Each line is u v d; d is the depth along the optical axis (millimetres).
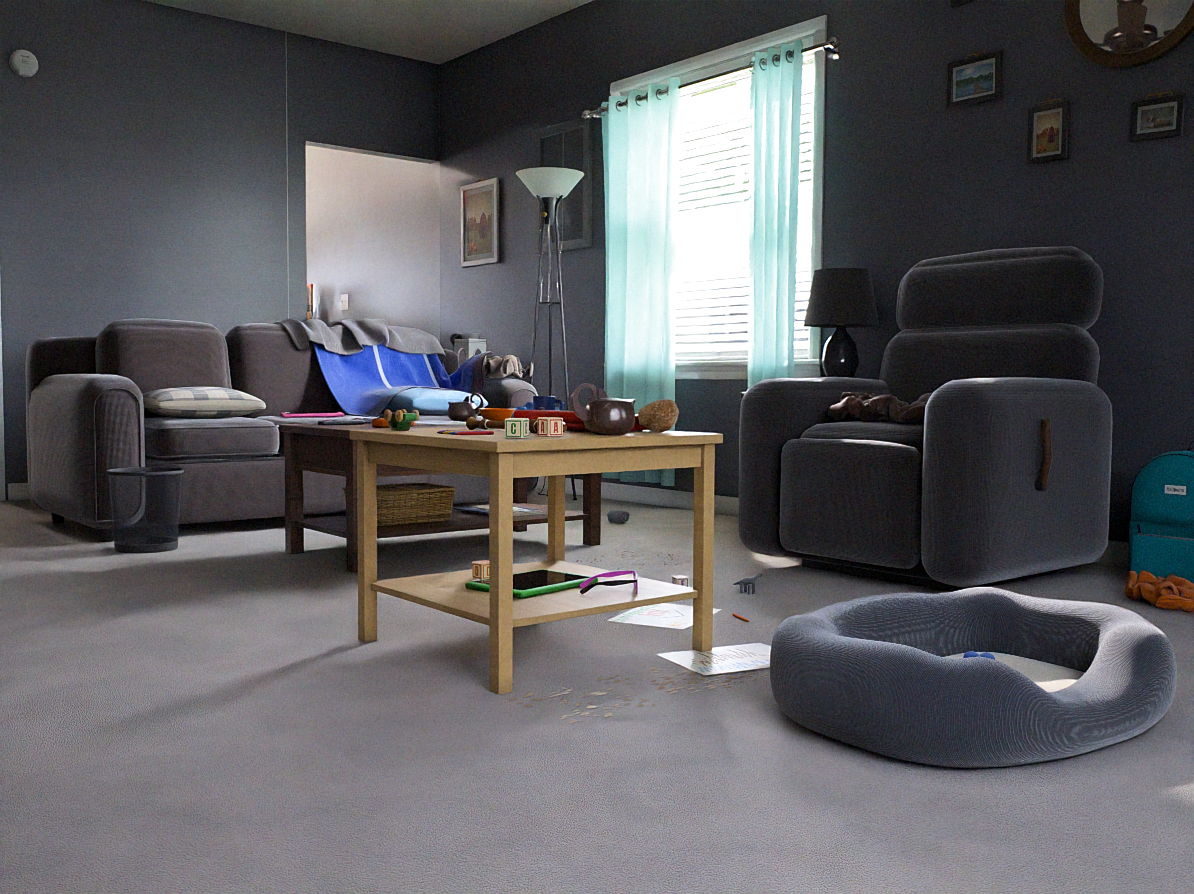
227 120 6244
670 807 1609
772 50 4794
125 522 4082
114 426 4117
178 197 6093
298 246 6545
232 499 4442
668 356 5359
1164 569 3350
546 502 5697
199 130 6148
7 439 5614
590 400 2419
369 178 7854
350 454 3558
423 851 1453
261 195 6389
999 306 3722
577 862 1423
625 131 5617
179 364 4800
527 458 2211
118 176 5890
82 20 5742
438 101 7095
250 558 3838
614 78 5767
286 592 3225
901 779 1730
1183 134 3587
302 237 6559
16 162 5580
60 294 5738
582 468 2301
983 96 4117
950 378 3795
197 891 1335
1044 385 3302
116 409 4120
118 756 1811
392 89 6885
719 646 2598
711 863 1422
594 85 5894
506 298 6587
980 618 2299
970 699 1725
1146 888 1360
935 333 3918
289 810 1588
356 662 2427
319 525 3820
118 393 4129
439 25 6309
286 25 6327
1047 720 1751
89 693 2174
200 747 1858
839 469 3371
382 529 3728
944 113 4269
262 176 6387
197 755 1819
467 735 1931
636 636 2695
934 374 3851
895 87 4437
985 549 3079
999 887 1360
